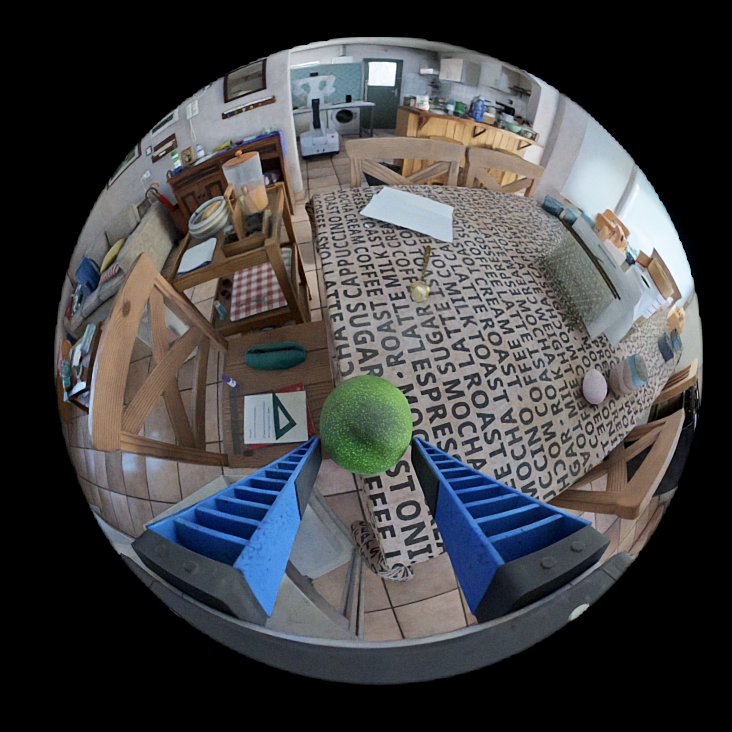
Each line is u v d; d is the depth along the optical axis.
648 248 1.100
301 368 0.746
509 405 0.383
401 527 0.297
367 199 0.633
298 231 1.715
